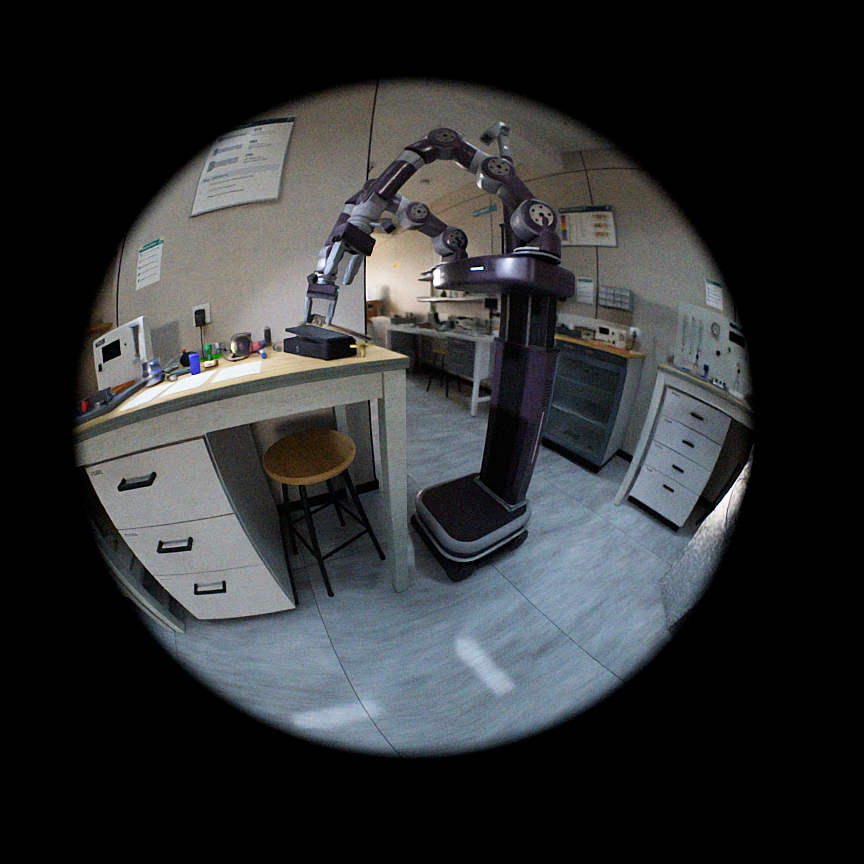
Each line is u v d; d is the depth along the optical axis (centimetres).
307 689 42.4
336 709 37.0
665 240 82.3
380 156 170.3
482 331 270.7
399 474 62.8
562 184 137.0
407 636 68.4
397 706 41.1
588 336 163.0
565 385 189.5
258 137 43.8
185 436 35.3
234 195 57.1
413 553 106.4
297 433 89.1
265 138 46.2
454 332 251.1
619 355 120.2
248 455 80.9
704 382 64.7
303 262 88.0
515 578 89.7
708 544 37.3
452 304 338.1
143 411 27.9
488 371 241.9
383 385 52.6
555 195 150.3
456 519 94.9
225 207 57.9
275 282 85.8
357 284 103.2
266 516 83.1
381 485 152.7
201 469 41.0
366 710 38.5
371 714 37.1
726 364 59.2
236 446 66.0
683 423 80.8
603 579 77.6
